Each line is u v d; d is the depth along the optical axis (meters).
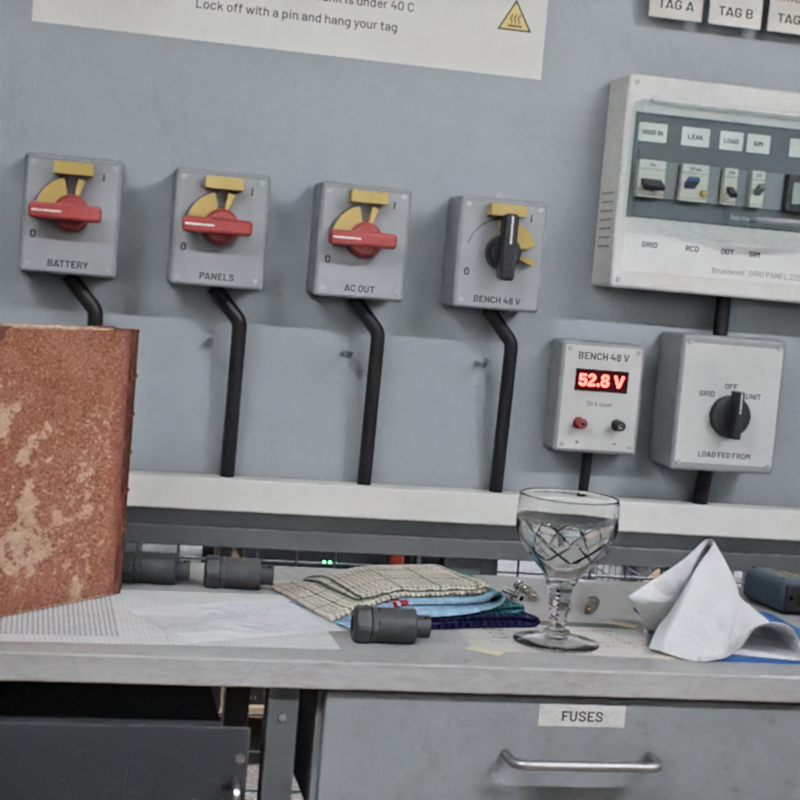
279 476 1.871
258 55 1.818
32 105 1.772
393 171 1.864
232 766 1.439
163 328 1.826
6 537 1.489
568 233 1.916
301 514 1.846
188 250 1.754
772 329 1.983
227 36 1.808
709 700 1.536
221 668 1.416
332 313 1.865
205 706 1.510
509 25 1.875
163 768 1.426
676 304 1.953
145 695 1.530
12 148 1.772
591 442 1.895
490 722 1.487
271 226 1.840
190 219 1.712
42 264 1.723
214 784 1.438
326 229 1.783
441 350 1.897
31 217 1.715
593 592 1.879
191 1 1.796
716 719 1.535
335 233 1.746
